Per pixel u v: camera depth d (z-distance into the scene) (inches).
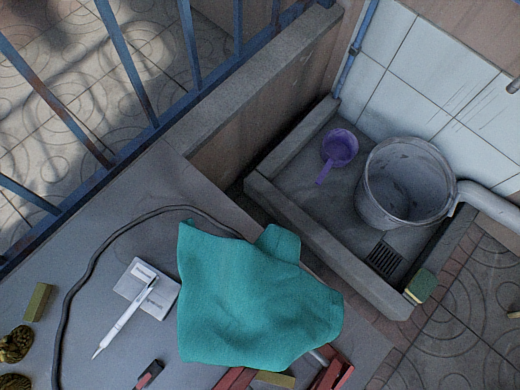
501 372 46.70
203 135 35.68
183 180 23.86
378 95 48.61
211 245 22.08
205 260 21.62
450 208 42.91
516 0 27.94
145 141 31.07
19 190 23.11
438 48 37.05
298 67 43.31
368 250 50.57
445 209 42.83
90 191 29.47
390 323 48.54
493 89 35.86
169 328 20.62
